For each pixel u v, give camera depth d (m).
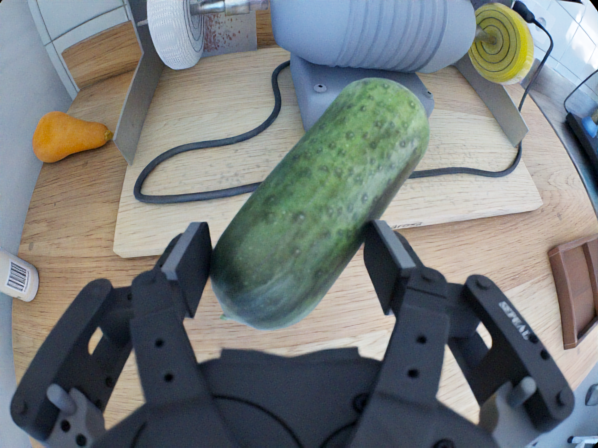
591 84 0.325
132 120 0.214
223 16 0.246
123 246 0.186
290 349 0.183
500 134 0.269
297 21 0.138
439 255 0.219
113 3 0.214
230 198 0.207
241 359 0.053
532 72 0.362
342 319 0.194
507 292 0.204
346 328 0.191
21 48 0.155
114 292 0.069
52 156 0.216
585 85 0.342
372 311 0.197
